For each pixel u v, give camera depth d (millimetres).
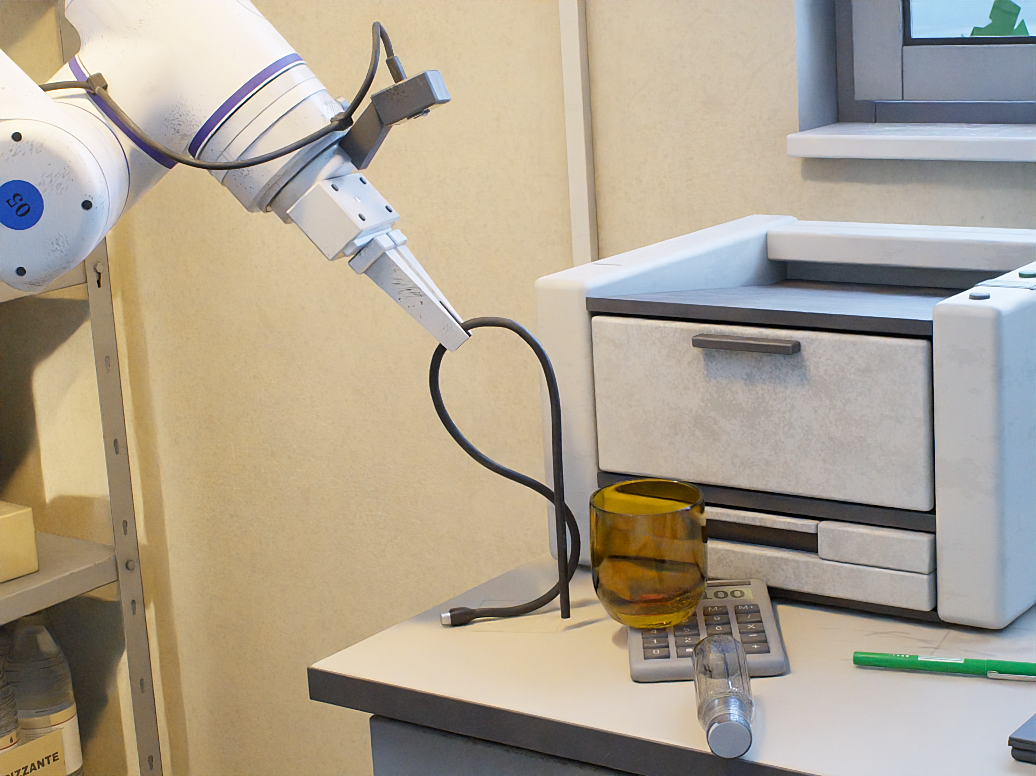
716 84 1930
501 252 2122
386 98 1357
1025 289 1358
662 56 1959
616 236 2034
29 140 1205
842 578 1412
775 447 1427
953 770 1159
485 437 2188
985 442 1331
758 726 1240
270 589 2432
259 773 2513
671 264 1587
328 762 2436
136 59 1351
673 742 1225
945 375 1338
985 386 1323
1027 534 1373
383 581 2320
